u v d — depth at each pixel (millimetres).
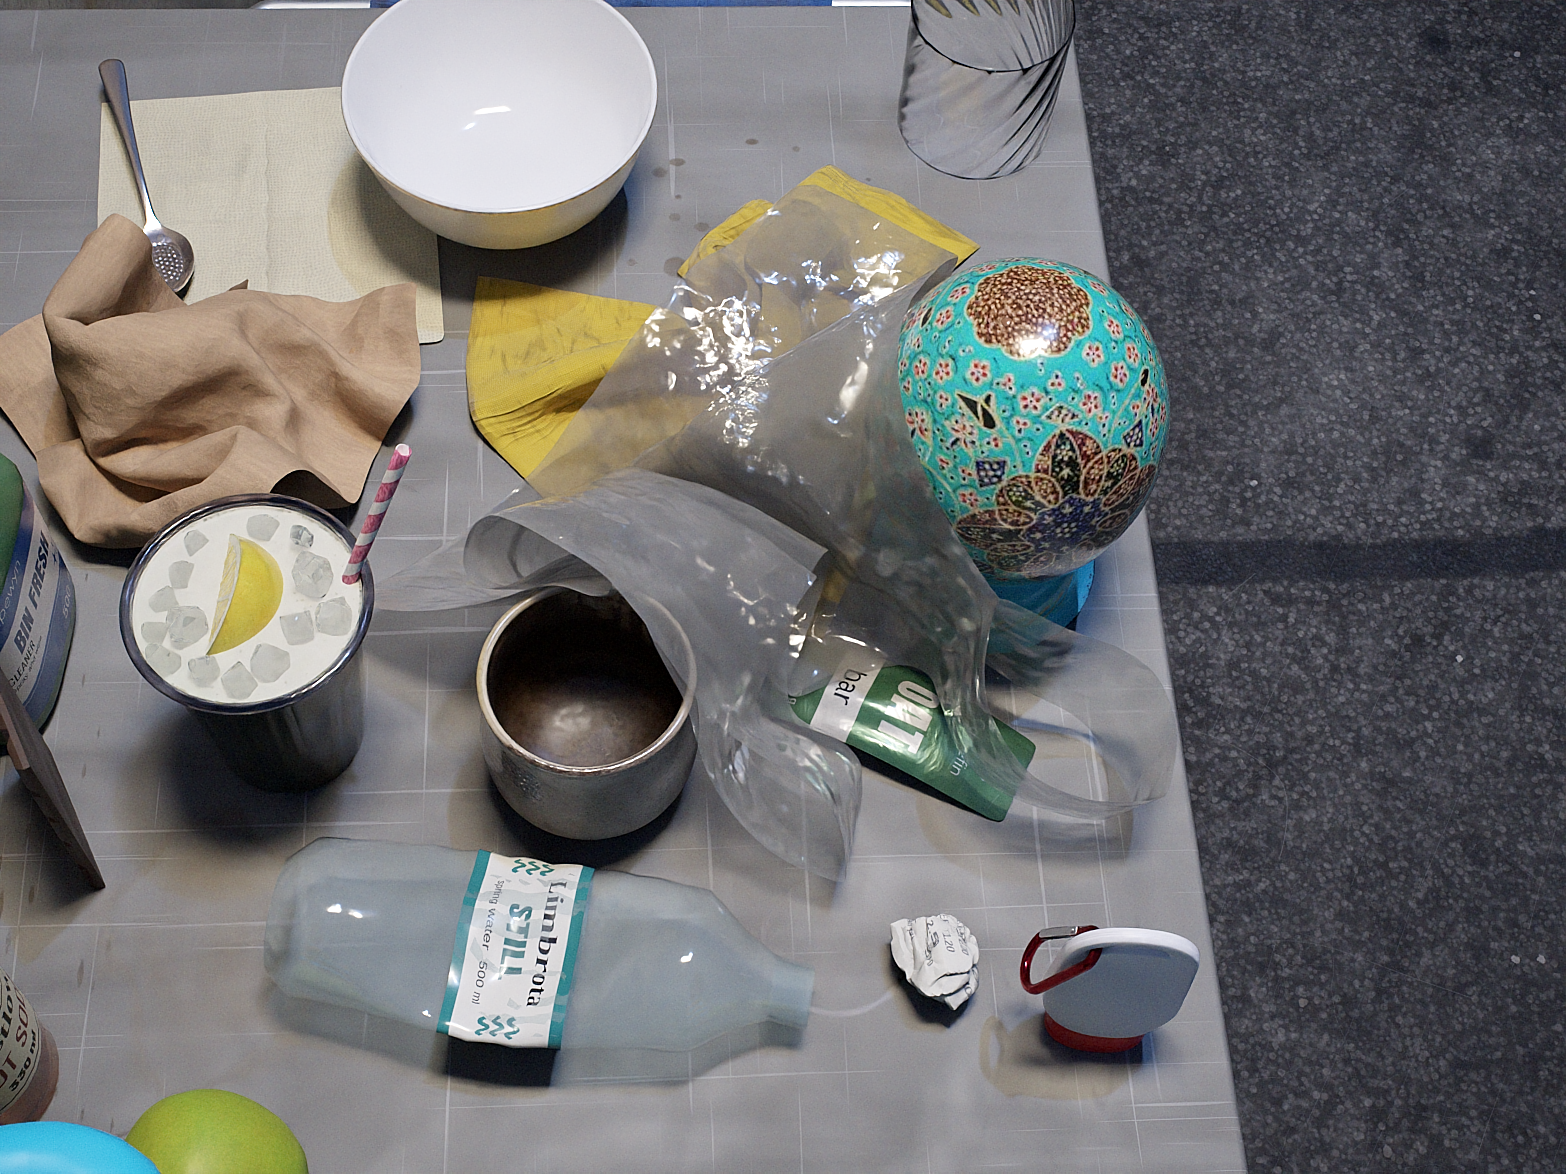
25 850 895
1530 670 1973
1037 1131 855
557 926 850
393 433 1003
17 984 867
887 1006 878
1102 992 821
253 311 963
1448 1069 1785
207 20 1123
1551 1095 1778
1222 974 1817
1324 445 2085
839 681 931
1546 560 2032
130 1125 841
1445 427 2102
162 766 916
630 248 1062
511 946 850
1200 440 2082
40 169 1071
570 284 1049
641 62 1033
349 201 1066
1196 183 2239
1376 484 2066
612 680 927
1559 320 2172
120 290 951
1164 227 2209
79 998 865
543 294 1043
